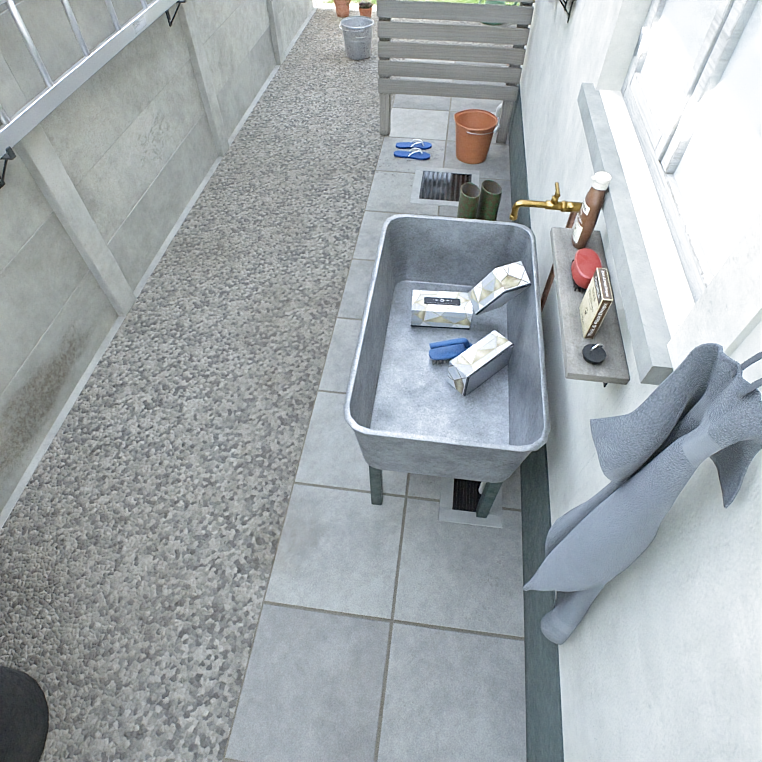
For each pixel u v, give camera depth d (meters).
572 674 1.154
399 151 3.348
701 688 0.659
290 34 4.497
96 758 1.414
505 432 1.648
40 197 1.892
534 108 2.548
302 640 1.606
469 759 1.417
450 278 2.045
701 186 0.956
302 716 1.481
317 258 2.721
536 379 1.453
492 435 1.642
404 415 1.689
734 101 0.863
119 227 2.399
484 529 1.824
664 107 1.131
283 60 4.273
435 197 3.051
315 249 2.767
